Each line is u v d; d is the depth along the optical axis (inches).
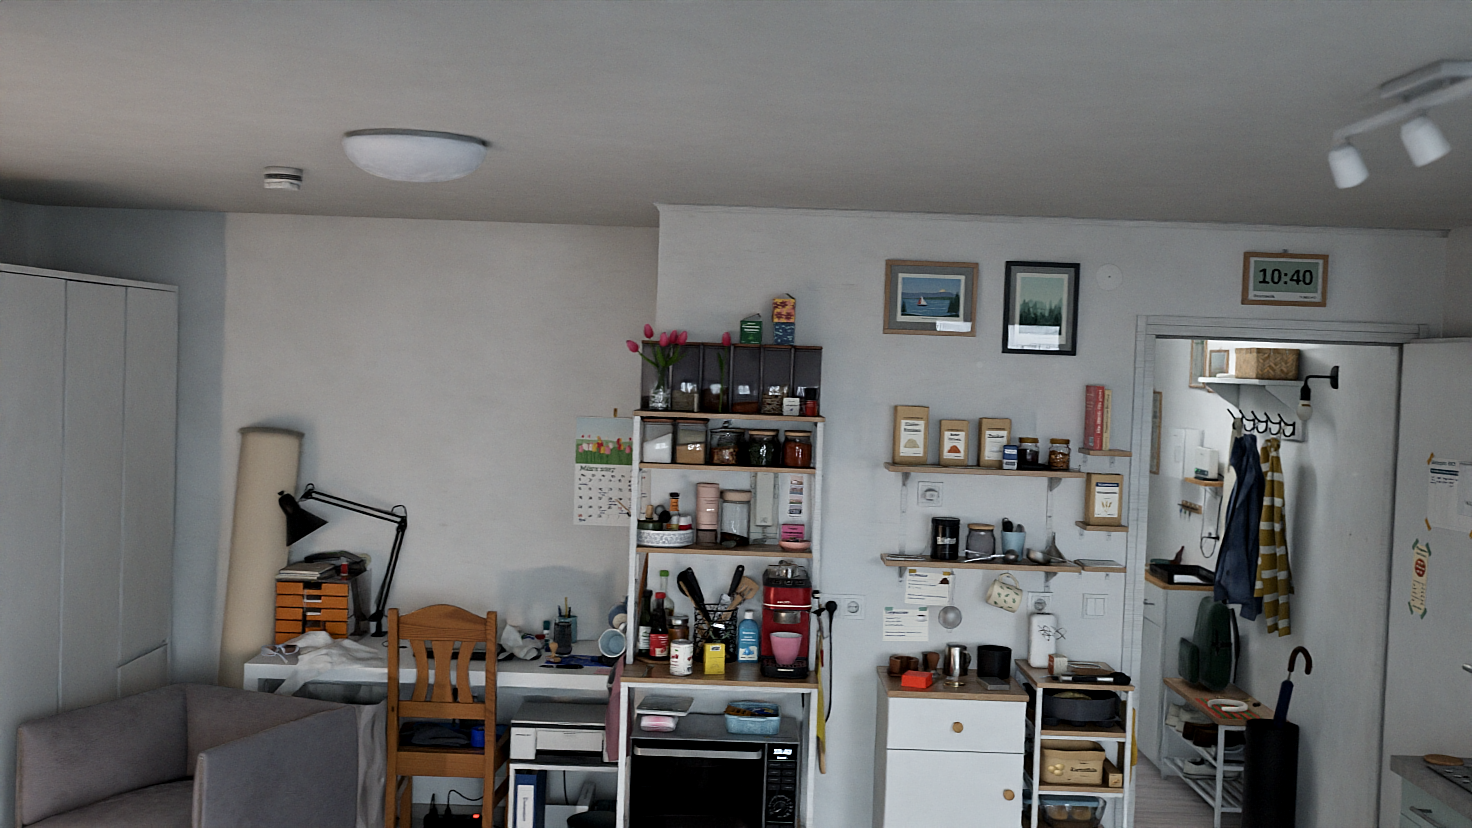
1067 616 199.19
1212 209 182.43
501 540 237.26
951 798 184.99
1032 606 198.75
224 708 192.83
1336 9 81.78
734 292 197.51
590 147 146.54
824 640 199.28
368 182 185.08
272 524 227.14
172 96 124.81
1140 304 197.62
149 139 152.36
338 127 139.13
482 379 236.28
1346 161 109.10
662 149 146.16
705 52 98.98
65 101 129.59
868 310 197.61
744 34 93.08
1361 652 211.63
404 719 238.34
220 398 236.36
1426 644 186.60
